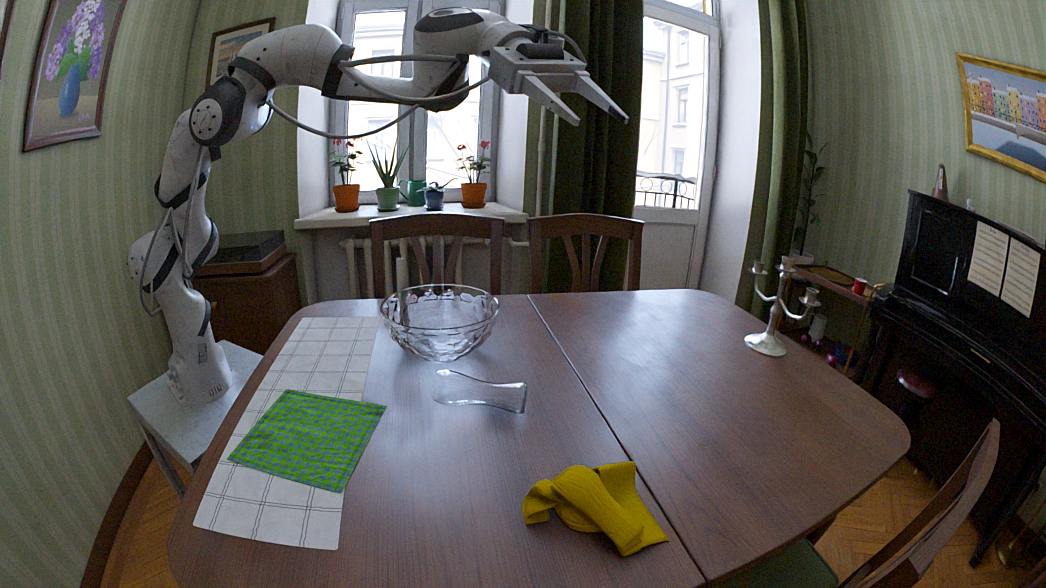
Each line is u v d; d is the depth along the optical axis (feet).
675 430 1.938
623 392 2.289
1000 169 2.186
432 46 1.696
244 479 1.332
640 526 1.289
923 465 3.468
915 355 4.097
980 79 1.932
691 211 8.645
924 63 3.360
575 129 5.637
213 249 2.223
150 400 1.969
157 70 3.288
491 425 1.960
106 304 2.952
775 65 6.049
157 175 4.059
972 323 2.854
